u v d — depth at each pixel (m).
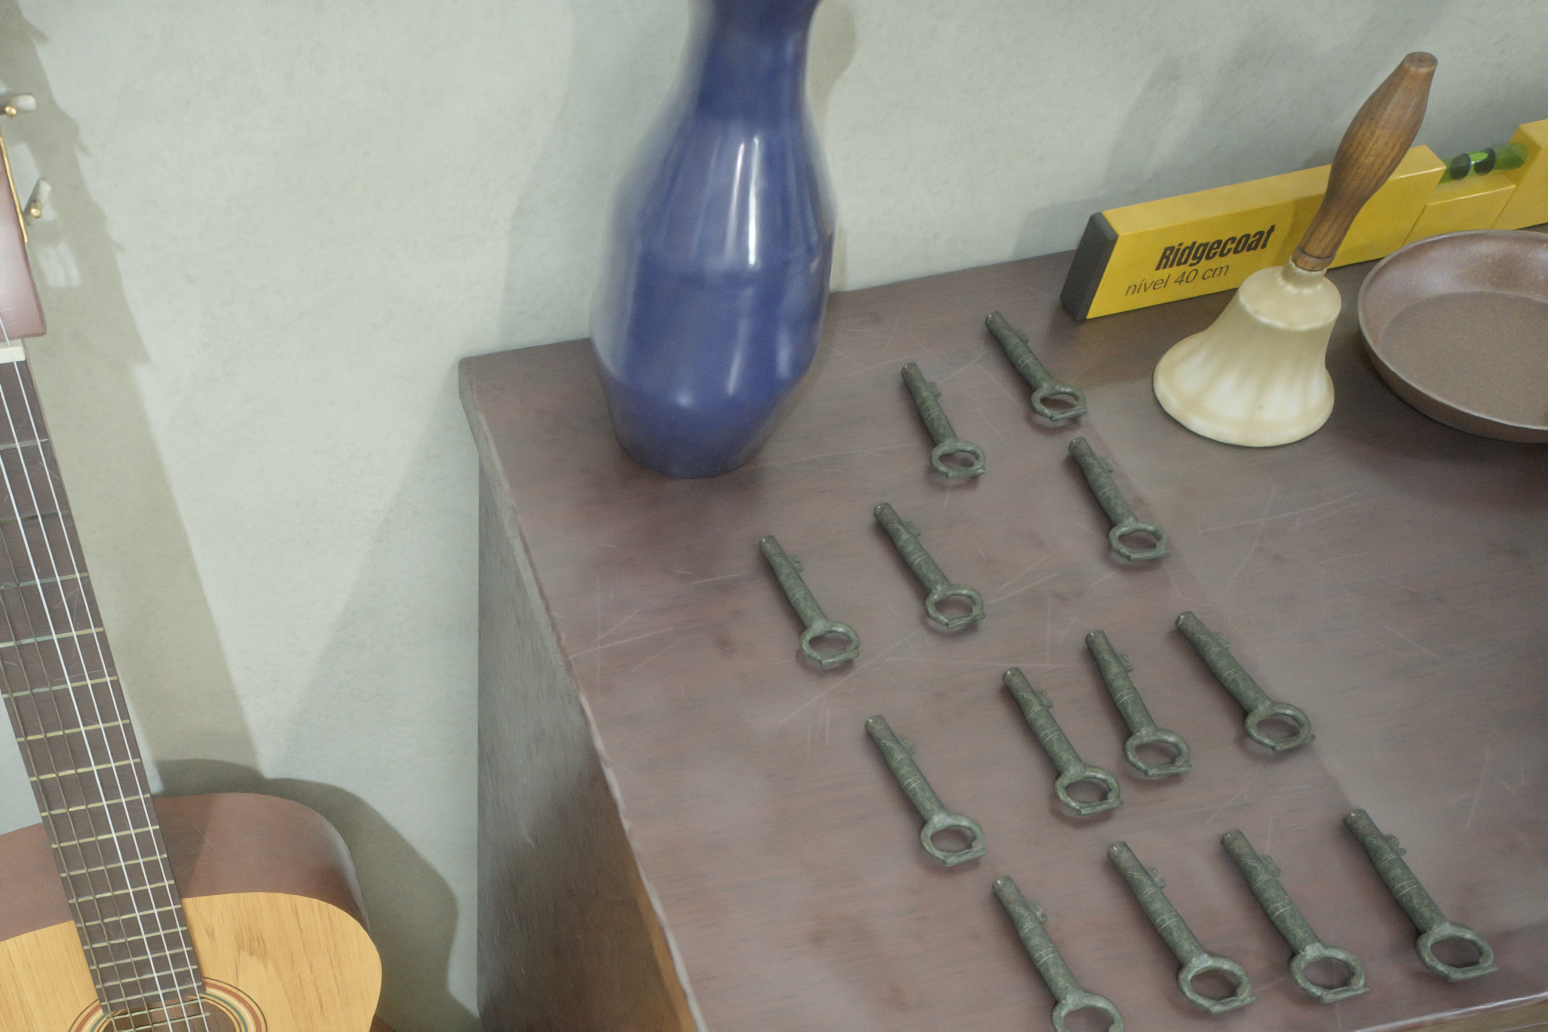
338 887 0.957
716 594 0.741
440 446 0.885
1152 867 0.648
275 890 0.920
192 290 0.773
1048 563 0.748
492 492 0.810
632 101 0.747
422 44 0.703
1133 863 0.645
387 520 0.921
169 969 0.934
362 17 0.688
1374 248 0.853
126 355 0.794
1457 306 0.832
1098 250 0.809
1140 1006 0.620
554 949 0.967
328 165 0.737
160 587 0.924
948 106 0.790
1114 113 0.817
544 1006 1.048
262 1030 0.999
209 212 0.743
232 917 0.924
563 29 0.713
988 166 0.824
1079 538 0.757
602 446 0.795
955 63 0.773
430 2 0.690
